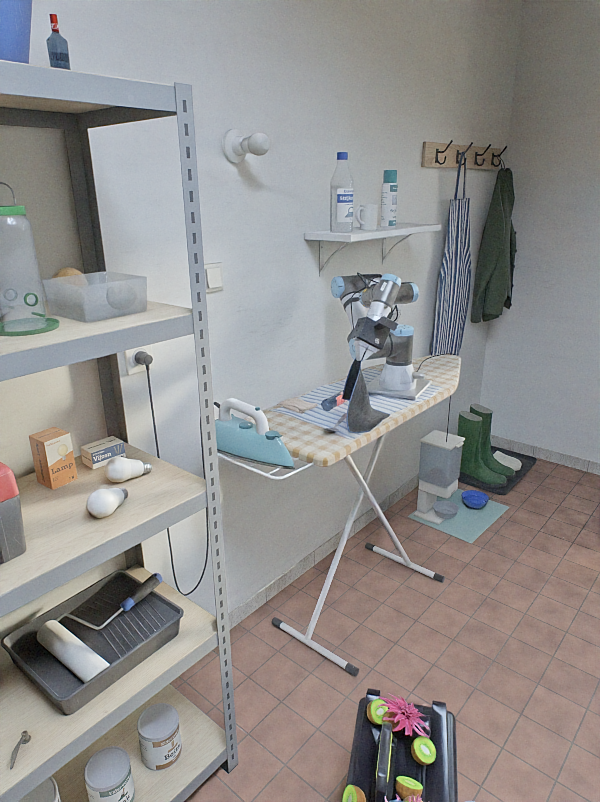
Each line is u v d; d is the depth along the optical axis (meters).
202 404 1.199
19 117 1.169
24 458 1.358
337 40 1.857
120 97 0.917
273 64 1.674
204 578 1.946
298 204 1.889
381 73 2.070
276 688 1.856
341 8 1.838
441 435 2.717
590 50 2.671
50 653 1.352
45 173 1.249
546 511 2.833
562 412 3.224
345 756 1.630
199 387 1.182
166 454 1.693
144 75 1.374
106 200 1.371
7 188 1.197
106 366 1.456
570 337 3.083
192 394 1.719
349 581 2.354
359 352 1.660
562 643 2.017
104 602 1.459
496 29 2.650
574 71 2.735
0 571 1.010
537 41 2.802
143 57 1.362
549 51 2.781
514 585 2.314
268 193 1.774
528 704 1.783
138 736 1.500
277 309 1.925
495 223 2.886
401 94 2.193
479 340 3.321
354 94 1.982
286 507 2.220
